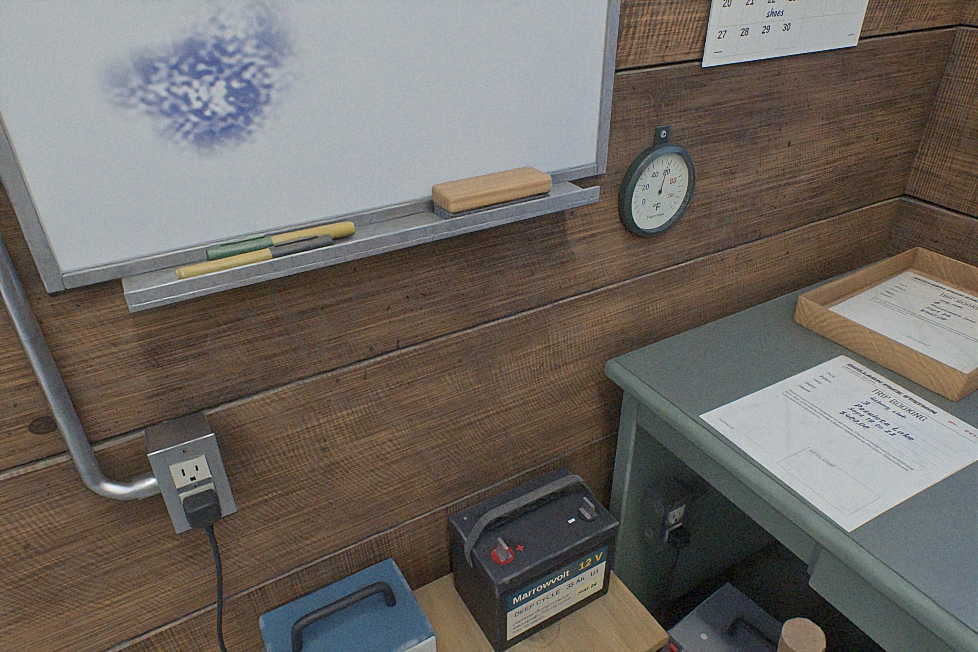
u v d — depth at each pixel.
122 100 0.528
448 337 0.827
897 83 1.061
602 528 0.920
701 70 0.838
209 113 0.564
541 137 0.746
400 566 0.980
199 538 0.773
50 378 0.591
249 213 0.619
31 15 0.476
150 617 0.789
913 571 0.648
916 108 1.120
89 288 0.591
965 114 1.102
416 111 0.657
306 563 0.885
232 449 0.741
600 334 0.970
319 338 0.734
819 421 0.839
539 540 0.902
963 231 1.153
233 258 0.584
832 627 1.425
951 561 0.658
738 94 0.891
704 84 0.852
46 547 0.682
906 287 1.117
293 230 0.644
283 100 0.589
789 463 0.775
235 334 0.681
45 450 0.637
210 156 0.580
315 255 0.604
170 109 0.547
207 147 0.575
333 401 0.781
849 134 1.057
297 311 0.705
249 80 0.567
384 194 0.680
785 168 1.013
